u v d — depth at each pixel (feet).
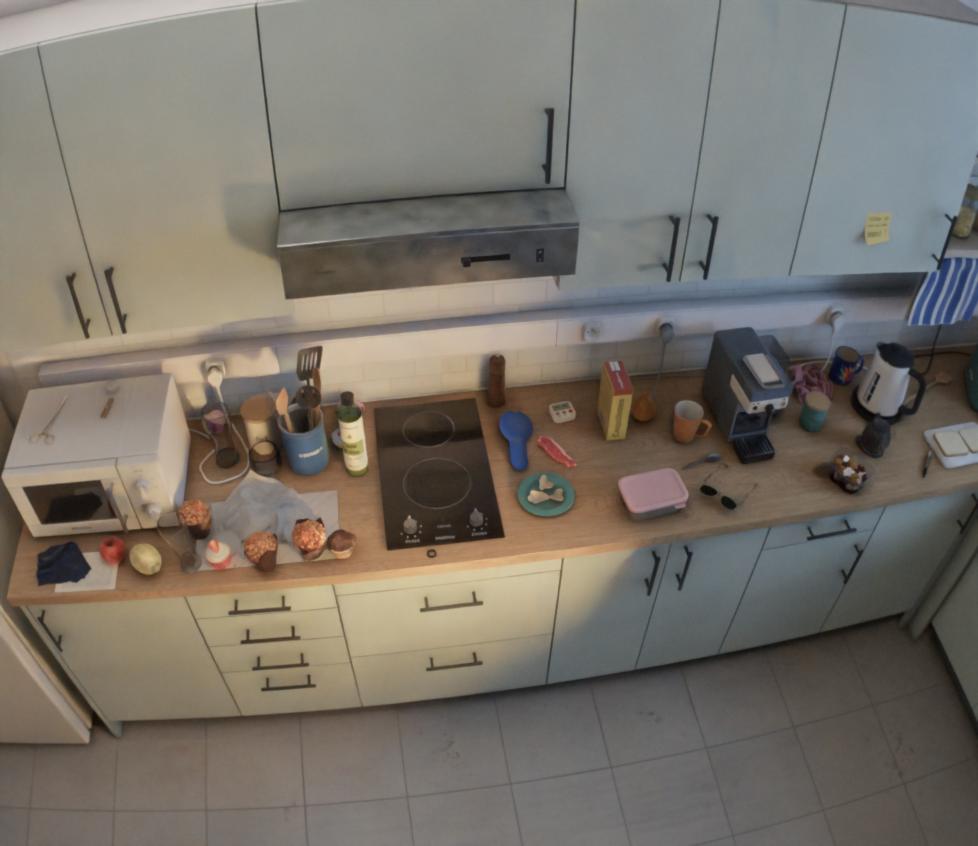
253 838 7.775
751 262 6.492
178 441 7.262
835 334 8.667
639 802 8.188
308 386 6.840
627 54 5.157
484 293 7.623
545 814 8.107
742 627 8.708
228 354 7.402
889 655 9.389
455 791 8.296
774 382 7.294
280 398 6.856
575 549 7.015
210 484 7.432
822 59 5.319
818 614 8.877
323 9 4.648
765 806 8.076
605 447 7.843
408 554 6.931
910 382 8.593
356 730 8.787
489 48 5.006
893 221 6.398
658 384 8.487
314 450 7.361
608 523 7.192
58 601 6.505
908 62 5.382
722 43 5.171
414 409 8.150
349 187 5.531
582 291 7.779
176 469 7.082
